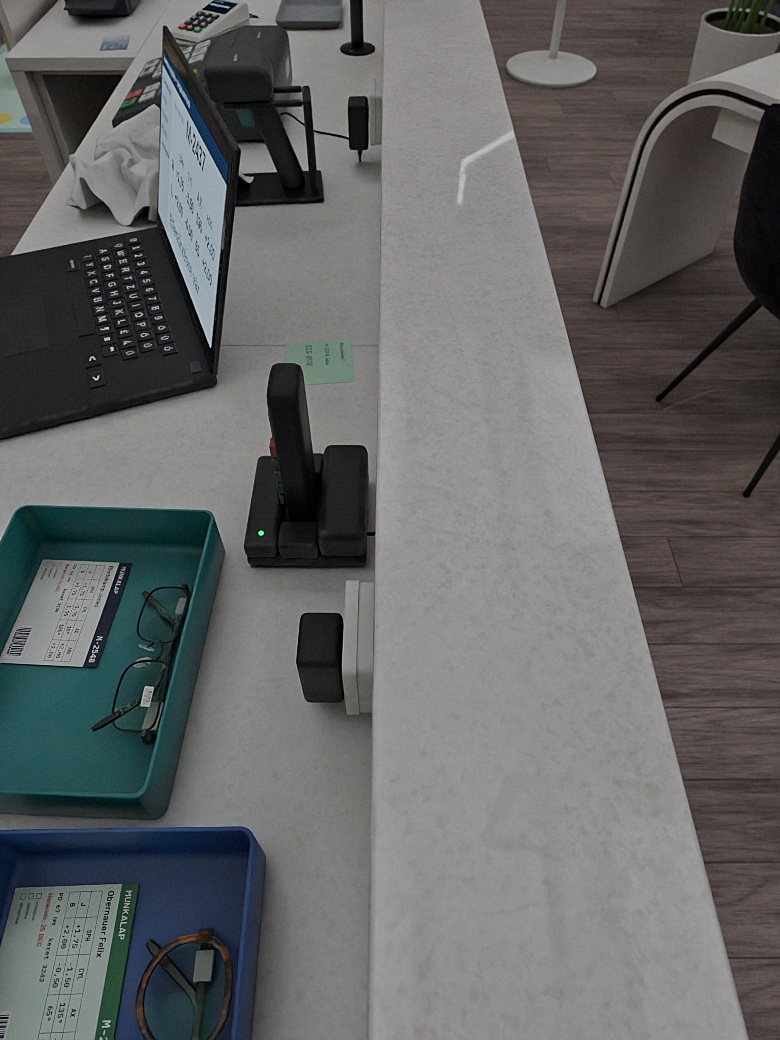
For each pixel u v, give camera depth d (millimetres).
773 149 1403
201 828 421
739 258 1647
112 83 1791
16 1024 401
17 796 438
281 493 581
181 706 500
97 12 1509
